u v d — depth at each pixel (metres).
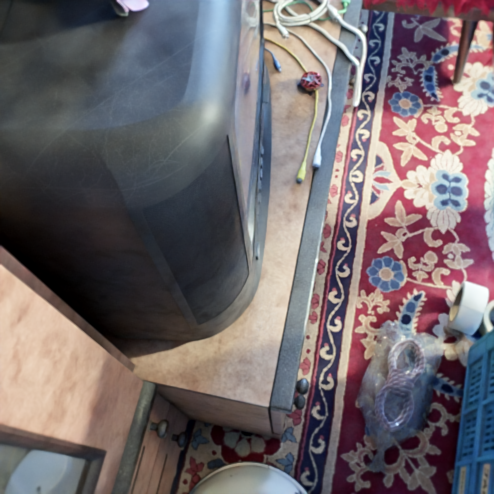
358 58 1.595
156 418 0.879
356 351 1.225
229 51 0.460
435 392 1.176
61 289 0.606
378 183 1.409
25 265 0.551
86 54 0.447
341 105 0.968
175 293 0.595
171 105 0.418
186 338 0.768
